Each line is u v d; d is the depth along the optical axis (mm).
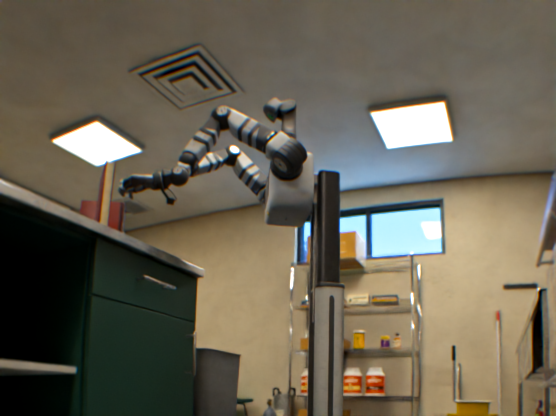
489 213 4314
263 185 1966
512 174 4229
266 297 5183
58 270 1310
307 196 1690
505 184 4255
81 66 2730
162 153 4048
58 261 1312
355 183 4693
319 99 3266
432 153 3992
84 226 1191
